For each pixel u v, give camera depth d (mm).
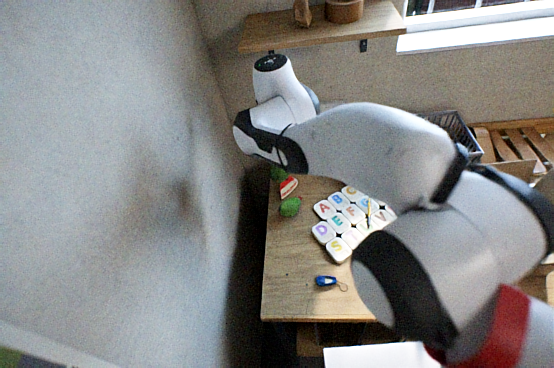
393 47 1011
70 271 413
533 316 252
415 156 280
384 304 264
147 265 603
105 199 493
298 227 1097
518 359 237
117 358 495
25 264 349
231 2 933
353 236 1020
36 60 380
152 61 669
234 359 1143
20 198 348
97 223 471
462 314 254
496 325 245
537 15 1026
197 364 808
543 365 230
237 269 1267
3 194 329
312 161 412
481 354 244
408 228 283
